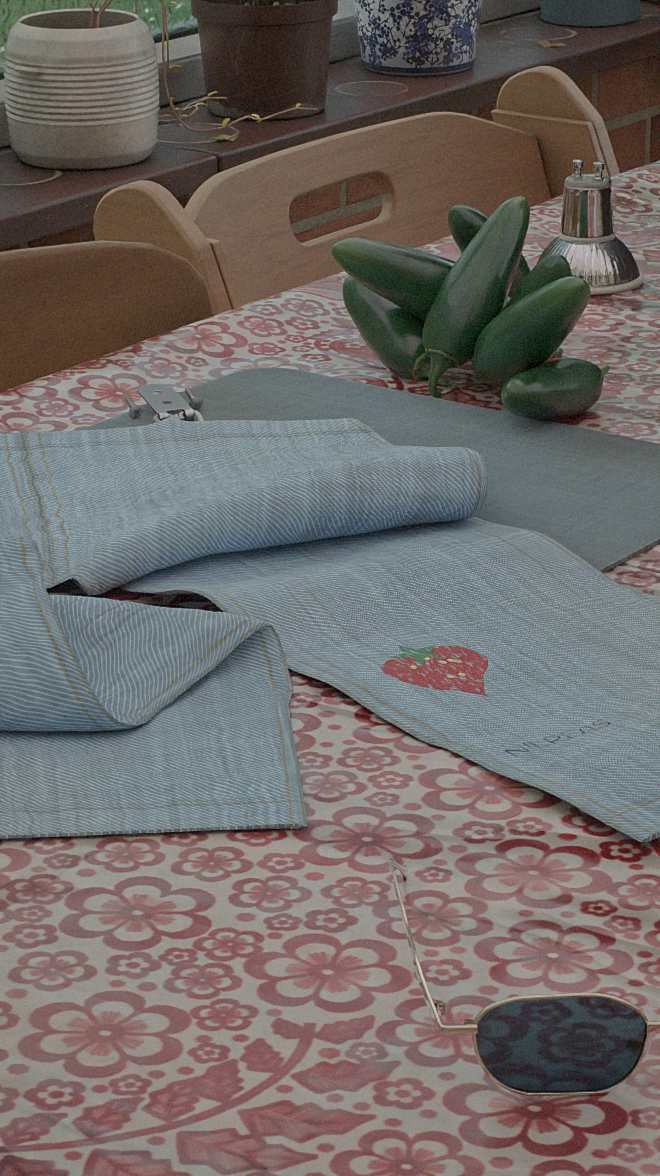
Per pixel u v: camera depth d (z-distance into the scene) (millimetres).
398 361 1528
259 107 2814
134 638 1148
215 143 2733
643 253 1770
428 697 1133
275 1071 878
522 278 1586
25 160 2649
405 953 946
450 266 1527
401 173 2003
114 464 1394
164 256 1668
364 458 1301
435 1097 863
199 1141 842
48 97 2602
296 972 935
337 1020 906
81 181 2595
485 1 3286
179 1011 912
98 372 1533
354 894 985
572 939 953
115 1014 911
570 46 3159
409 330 1530
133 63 2612
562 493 1356
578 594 1231
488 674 1153
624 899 979
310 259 1927
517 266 1516
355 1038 895
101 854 1016
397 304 1525
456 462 1299
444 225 2028
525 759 1076
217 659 1154
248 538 1260
